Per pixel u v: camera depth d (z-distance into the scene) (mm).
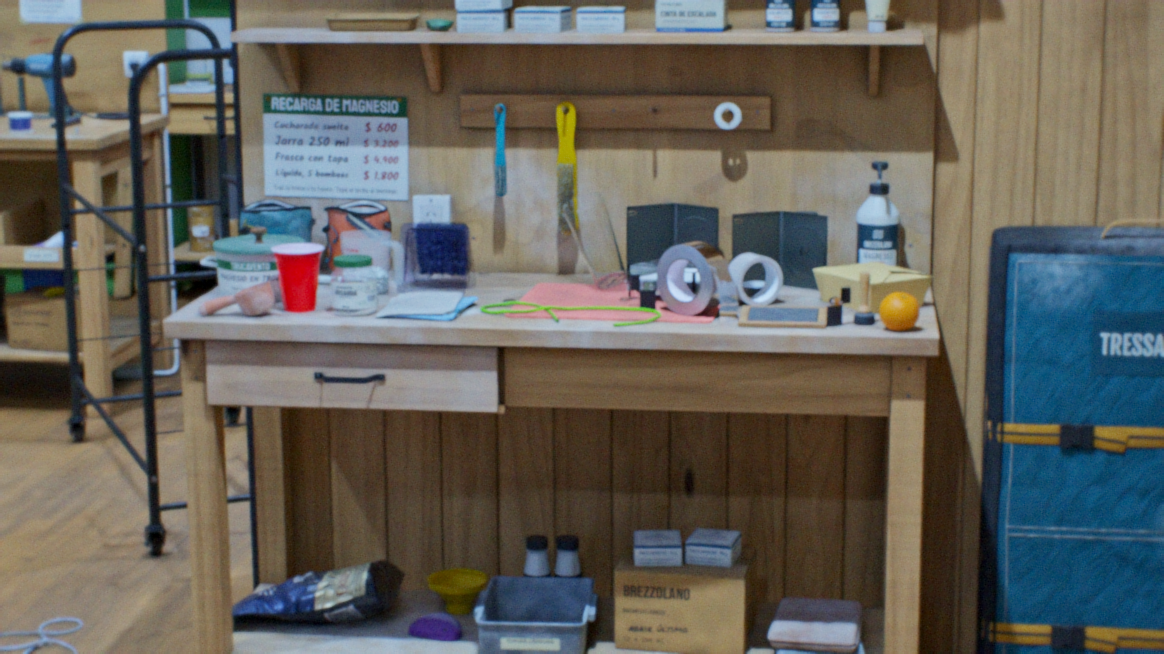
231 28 4233
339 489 4408
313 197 4269
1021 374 3952
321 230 4281
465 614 4197
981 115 4069
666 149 4152
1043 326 3928
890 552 3738
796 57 4080
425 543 4408
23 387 7044
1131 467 3962
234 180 6189
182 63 8677
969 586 4269
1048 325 3926
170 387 7030
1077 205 4080
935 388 4193
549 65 4148
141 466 5300
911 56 4050
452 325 3741
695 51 4104
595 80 4142
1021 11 4018
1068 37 4017
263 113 4244
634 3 4100
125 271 8514
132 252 8877
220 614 3938
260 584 4385
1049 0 4007
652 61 4119
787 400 3716
